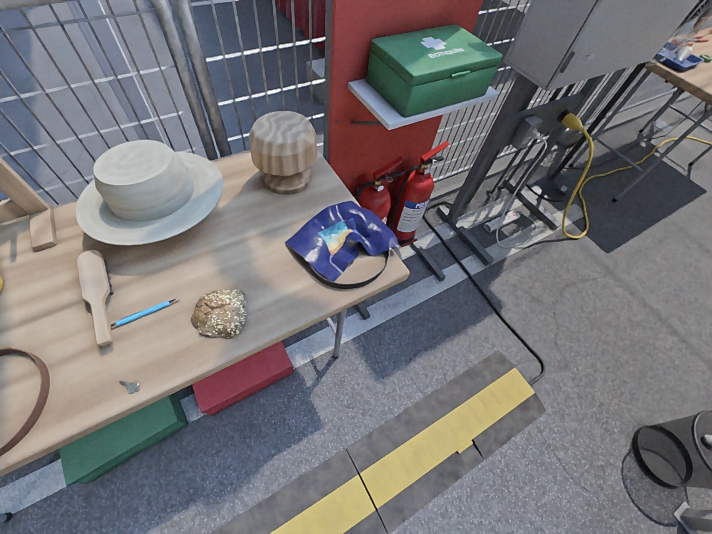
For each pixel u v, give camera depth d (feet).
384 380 4.523
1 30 1.973
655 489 4.017
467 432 4.157
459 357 4.776
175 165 2.297
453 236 6.013
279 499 3.688
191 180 2.516
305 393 4.357
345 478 3.804
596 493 3.955
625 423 4.428
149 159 2.284
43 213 2.580
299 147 2.574
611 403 4.564
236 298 2.246
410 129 4.001
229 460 3.882
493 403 4.373
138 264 2.460
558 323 5.194
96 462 3.421
